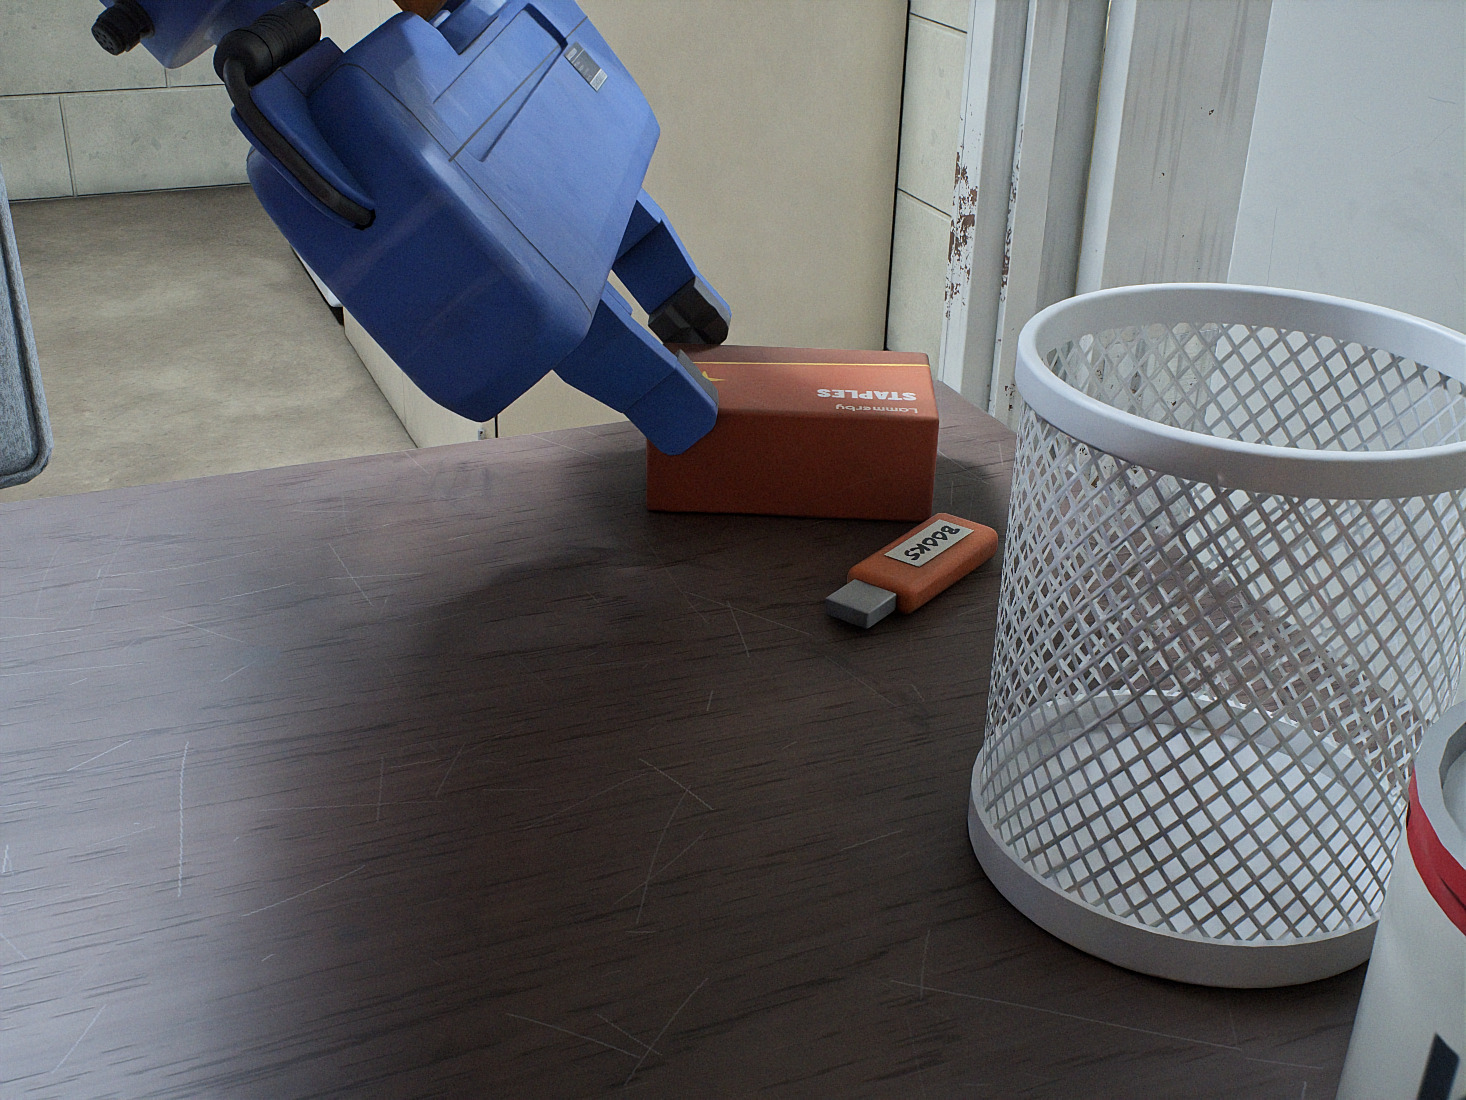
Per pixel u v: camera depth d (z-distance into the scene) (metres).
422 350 0.351
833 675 0.378
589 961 0.290
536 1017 0.278
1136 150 1.863
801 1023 0.278
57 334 2.709
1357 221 0.423
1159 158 1.881
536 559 0.424
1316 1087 0.268
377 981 0.284
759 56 1.912
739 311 2.040
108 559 0.418
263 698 0.363
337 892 0.305
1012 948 0.296
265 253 3.124
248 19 0.392
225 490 0.455
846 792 0.337
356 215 0.339
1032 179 1.869
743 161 1.959
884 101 1.997
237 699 0.362
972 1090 0.266
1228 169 1.929
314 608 0.398
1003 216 1.892
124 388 2.511
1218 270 1.986
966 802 0.335
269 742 0.348
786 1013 0.280
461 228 0.341
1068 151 1.889
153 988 0.281
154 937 0.293
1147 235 1.919
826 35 1.933
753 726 0.358
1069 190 1.911
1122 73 1.823
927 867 0.316
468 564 0.421
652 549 0.431
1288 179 0.443
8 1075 0.263
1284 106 0.440
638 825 0.326
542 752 0.347
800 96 1.953
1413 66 0.399
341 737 0.350
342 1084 0.263
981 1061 0.272
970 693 0.372
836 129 1.988
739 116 1.933
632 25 1.840
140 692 0.363
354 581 0.411
